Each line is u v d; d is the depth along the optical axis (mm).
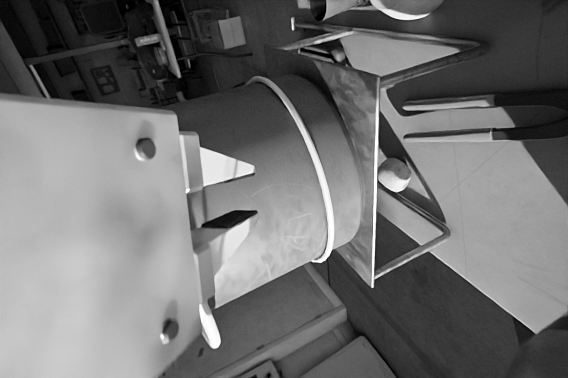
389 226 1936
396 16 366
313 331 3052
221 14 3384
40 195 63
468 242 430
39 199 63
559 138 290
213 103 316
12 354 59
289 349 3018
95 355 74
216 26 2940
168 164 97
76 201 70
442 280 1665
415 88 420
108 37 5912
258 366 2845
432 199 464
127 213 83
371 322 2689
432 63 283
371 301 2543
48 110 65
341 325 3180
